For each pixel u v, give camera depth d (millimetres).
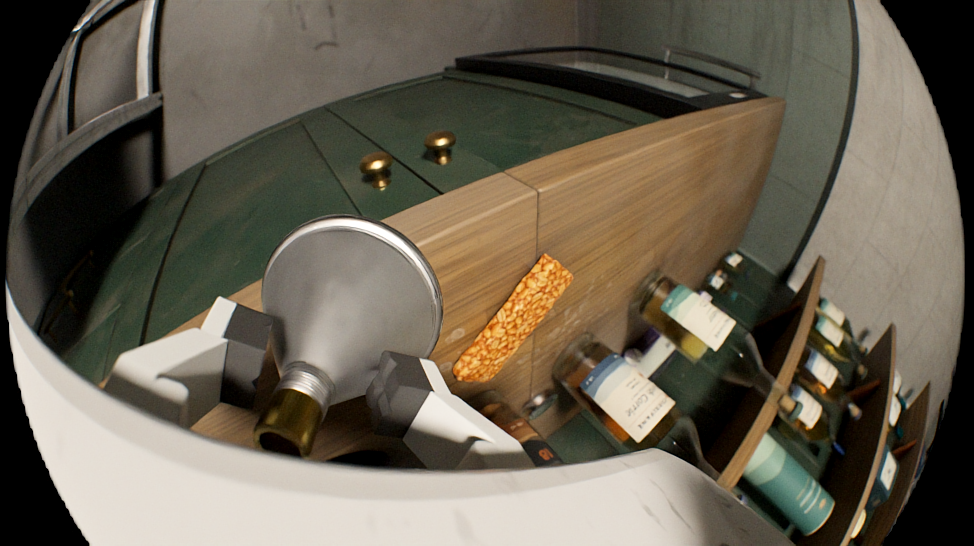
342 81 812
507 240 212
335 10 666
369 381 84
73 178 335
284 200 340
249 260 259
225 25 501
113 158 446
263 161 473
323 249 90
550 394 418
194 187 454
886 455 204
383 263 95
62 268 378
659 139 268
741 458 347
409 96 663
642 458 74
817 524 234
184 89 526
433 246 179
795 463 349
